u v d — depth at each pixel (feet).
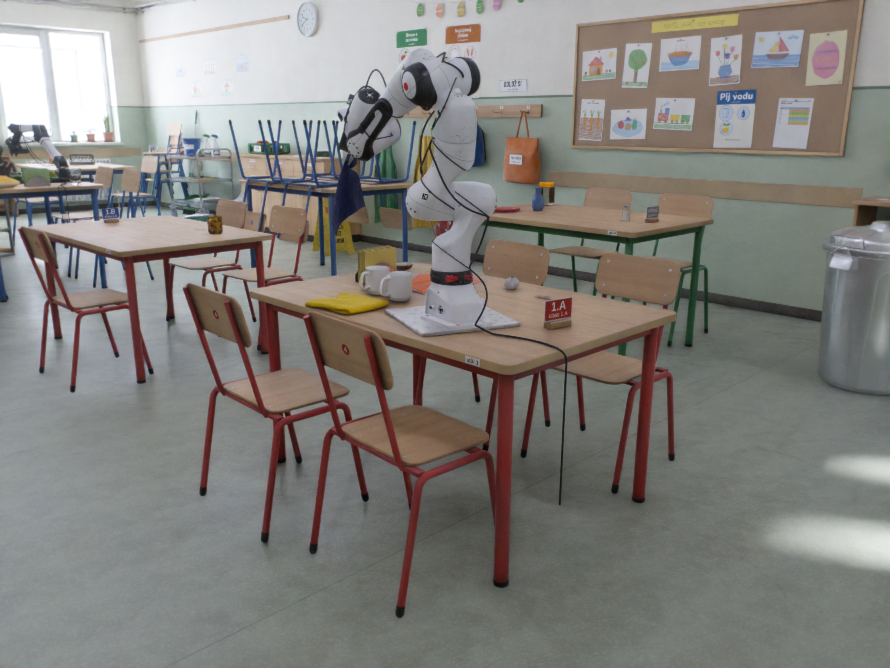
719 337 14.654
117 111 35.535
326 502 8.195
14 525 7.694
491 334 6.864
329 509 8.046
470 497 8.321
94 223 14.241
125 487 8.507
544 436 9.959
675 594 6.620
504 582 6.698
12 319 15.709
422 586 6.716
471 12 21.030
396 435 6.797
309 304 7.823
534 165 19.936
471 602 6.495
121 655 5.826
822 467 9.098
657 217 13.060
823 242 11.838
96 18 34.155
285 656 5.825
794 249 15.982
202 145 33.061
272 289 8.672
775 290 16.424
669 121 17.416
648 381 7.859
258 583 6.747
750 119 16.108
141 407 10.897
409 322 7.116
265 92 28.887
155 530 7.614
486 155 21.583
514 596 6.580
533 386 9.164
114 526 7.685
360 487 8.127
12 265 21.610
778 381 12.150
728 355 13.510
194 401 11.143
